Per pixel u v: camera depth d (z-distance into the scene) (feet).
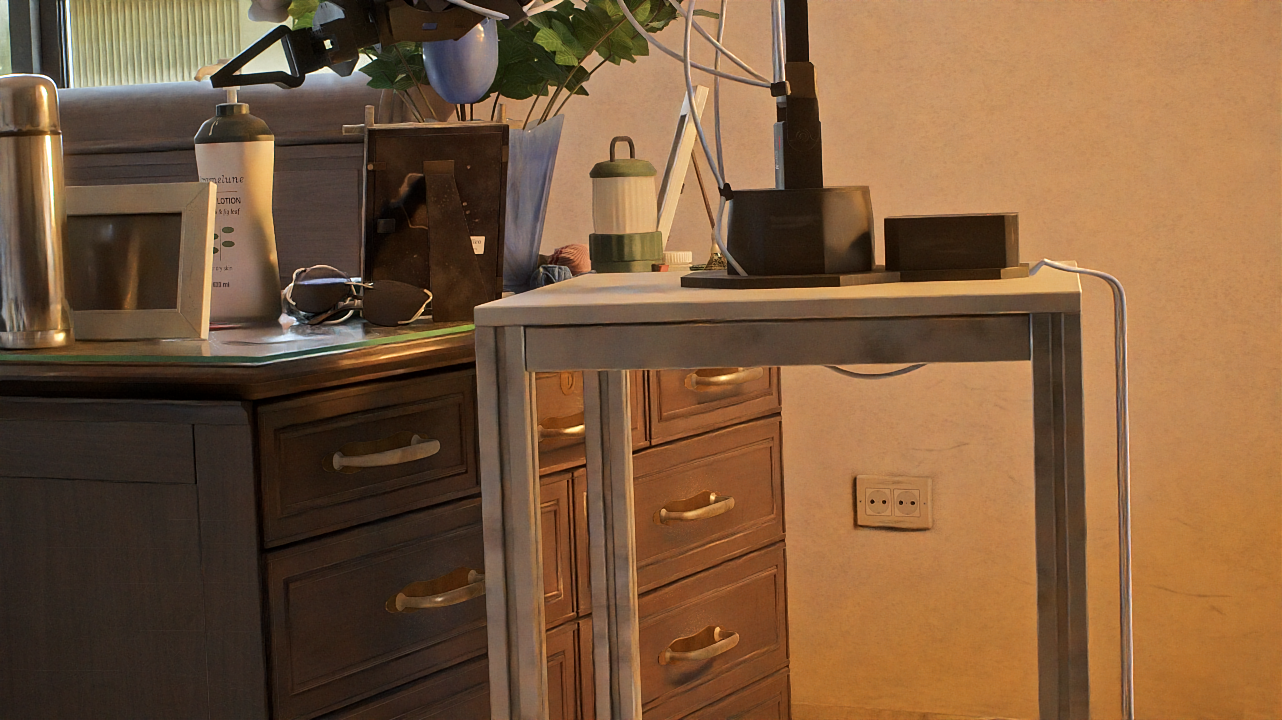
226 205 8.194
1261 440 11.239
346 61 6.813
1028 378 11.731
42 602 7.225
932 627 12.077
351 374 7.166
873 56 11.944
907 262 6.868
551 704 8.290
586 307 6.366
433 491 7.619
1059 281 6.591
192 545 6.946
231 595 6.877
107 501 7.075
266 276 8.190
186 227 7.447
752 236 6.896
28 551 7.232
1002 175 11.697
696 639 9.269
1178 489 11.441
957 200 11.813
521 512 6.444
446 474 7.687
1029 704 11.880
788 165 6.883
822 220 6.835
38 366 7.092
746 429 9.647
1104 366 11.551
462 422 7.755
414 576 7.526
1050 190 11.594
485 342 6.419
